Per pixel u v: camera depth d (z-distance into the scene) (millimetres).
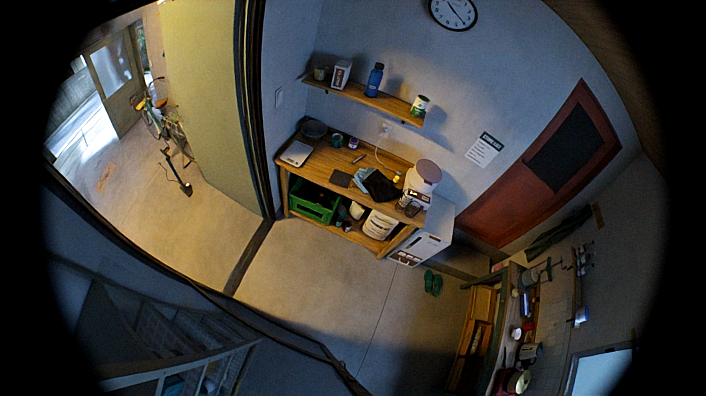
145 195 1685
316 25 946
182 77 860
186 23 513
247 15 525
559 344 720
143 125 2163
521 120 957
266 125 1118
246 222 1948
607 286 513
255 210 1942
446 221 1617
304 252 1950
